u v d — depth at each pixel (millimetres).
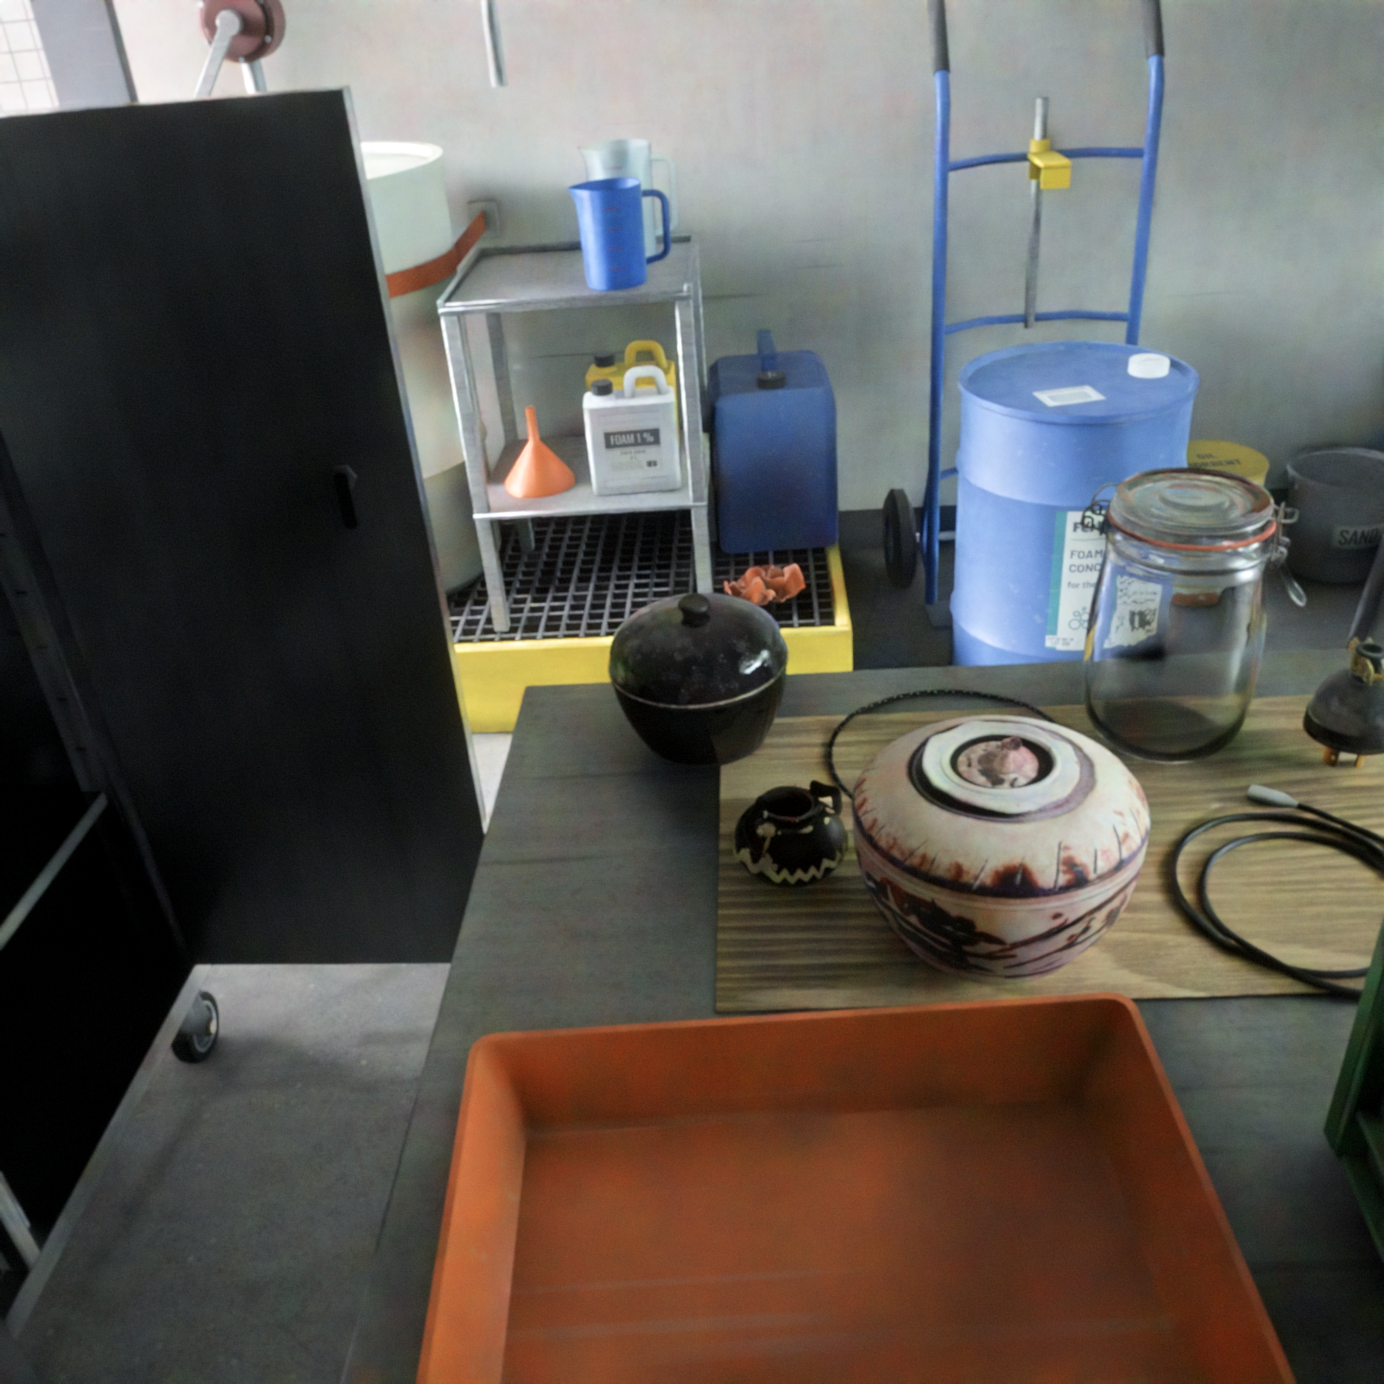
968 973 662
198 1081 1799
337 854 1601
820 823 729
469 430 2249
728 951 703
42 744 1581
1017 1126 589
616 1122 605
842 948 699
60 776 1606
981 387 2234
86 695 1496
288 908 1654
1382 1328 499
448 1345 479
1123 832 624
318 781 1543
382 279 1235
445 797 1544
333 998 1921
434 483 2466
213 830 1593
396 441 1309
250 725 1506
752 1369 500
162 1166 1677
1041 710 881
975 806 633
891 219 2689
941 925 630
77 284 1243
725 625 824
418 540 1367
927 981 673
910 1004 660
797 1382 495
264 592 1411
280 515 1361
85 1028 1634
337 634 1434
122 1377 1431
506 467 2522
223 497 1354
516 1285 539
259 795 1560
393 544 1371
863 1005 662
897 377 2866
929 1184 566
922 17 2489
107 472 1347
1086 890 611
